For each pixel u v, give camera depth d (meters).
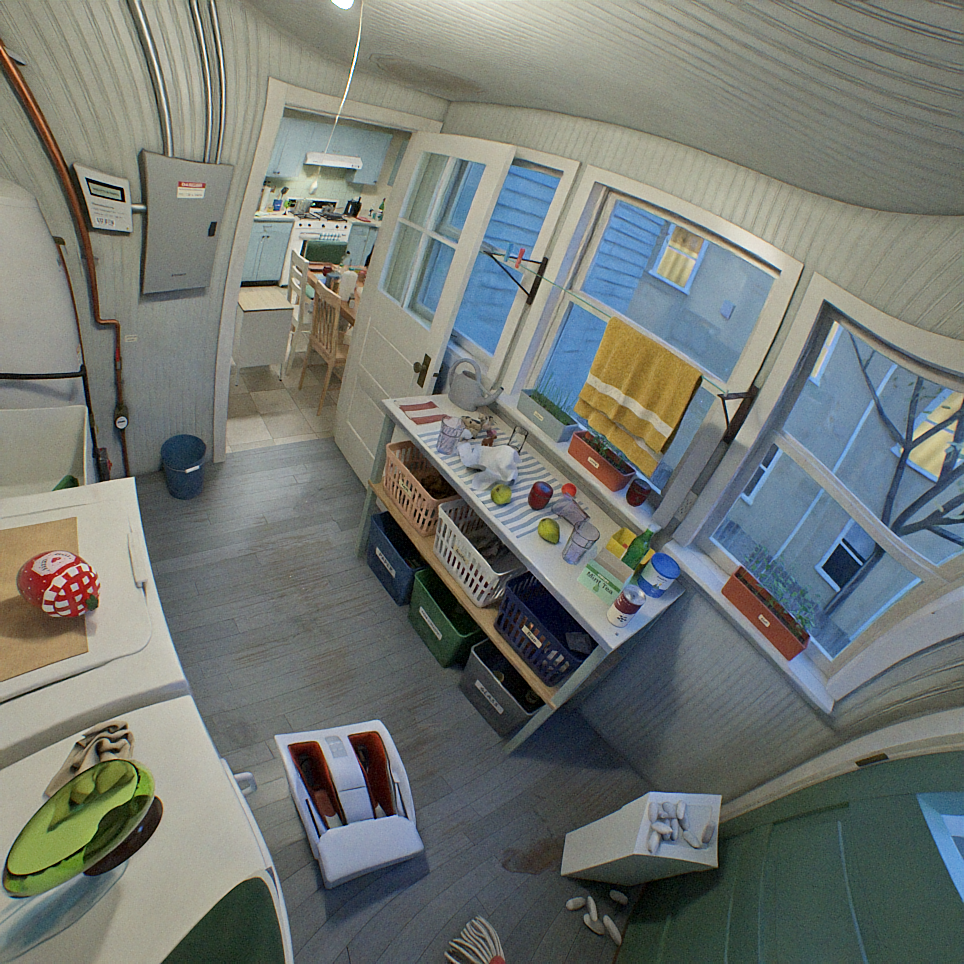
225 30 1.291
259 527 2.329
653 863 1.097
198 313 1.970
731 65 0.626
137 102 1.269
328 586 2.208
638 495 1.625
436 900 1.154
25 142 1.208
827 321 1.126
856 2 0.488
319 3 1.018
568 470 1.895
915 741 0.906
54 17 1.144
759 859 1.016
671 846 1.059
